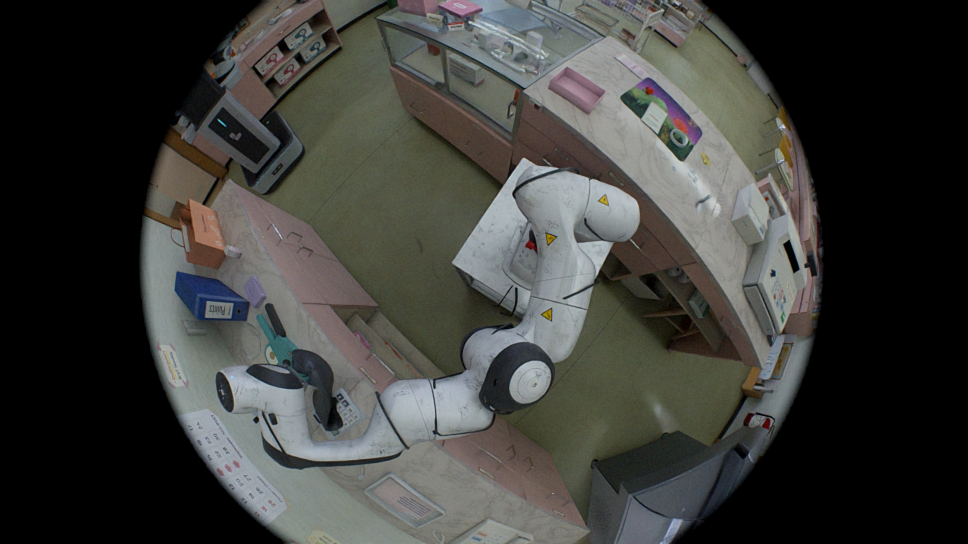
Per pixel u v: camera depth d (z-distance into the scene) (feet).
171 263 1.923
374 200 5.680
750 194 2.246
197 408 1.200
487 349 1.458
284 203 5.687
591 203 1.609
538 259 1.731
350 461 1.127
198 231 1.994
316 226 5.603
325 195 5.704
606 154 2.622
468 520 2.130
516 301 2.759
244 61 3.636
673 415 5.011
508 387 1.248
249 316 2.425
